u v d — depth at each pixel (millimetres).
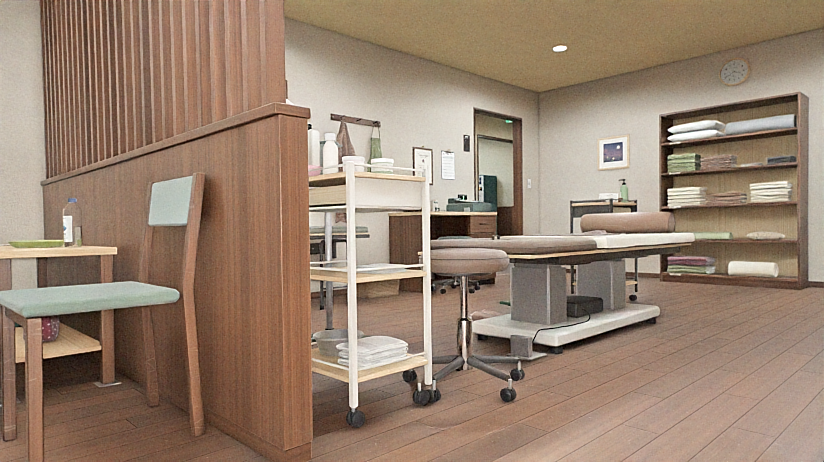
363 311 4048
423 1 4361
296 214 1419
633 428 1656
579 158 6947
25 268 3378
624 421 1715
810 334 3034
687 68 6004
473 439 1581
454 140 6165
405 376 2173
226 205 1608
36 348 1363
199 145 1736
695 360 2474
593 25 4948
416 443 1558
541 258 2524
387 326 3414
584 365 2402
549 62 6029
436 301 4541
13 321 1647
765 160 5487
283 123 1392
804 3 4579
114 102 2437
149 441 1611
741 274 5394
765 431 1630
